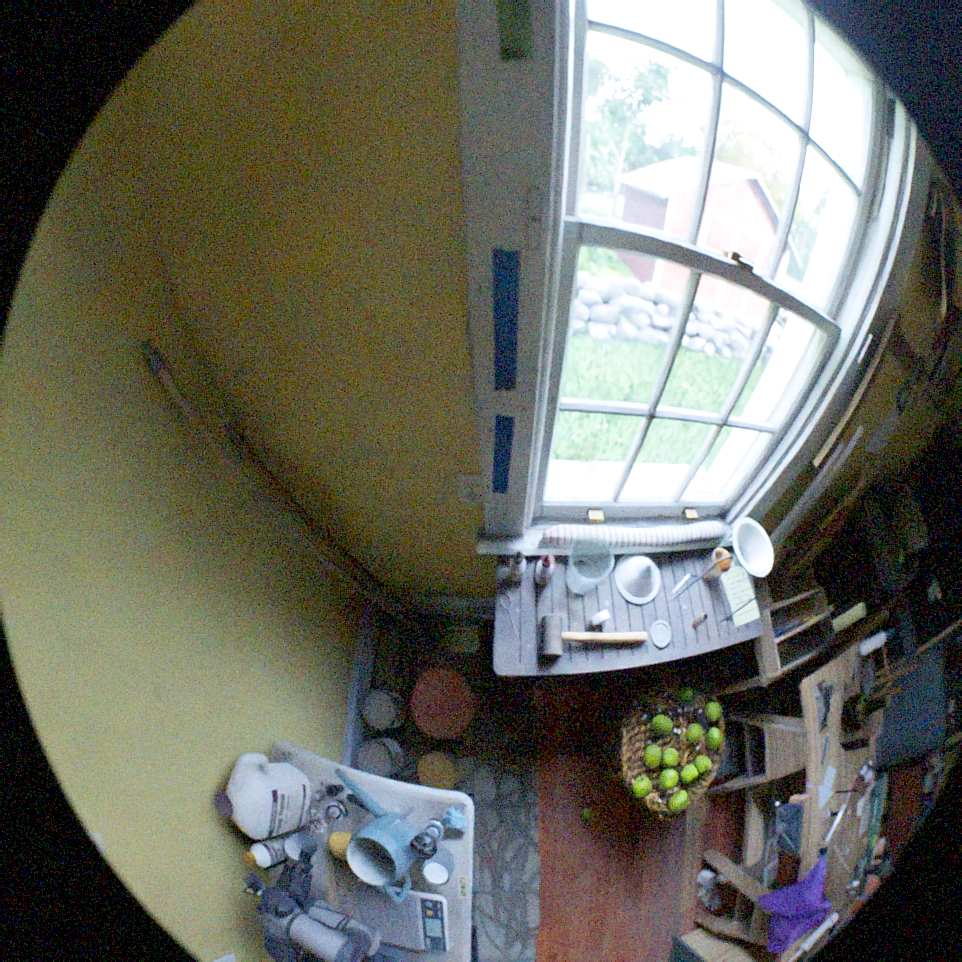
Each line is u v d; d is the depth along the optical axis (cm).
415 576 117.8
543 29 11.6
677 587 78.8
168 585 32.3
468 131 21.7
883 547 47.2
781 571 93.3
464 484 70.9
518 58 14.5
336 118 18.7
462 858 40.6
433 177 27.0
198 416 38.7
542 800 95.7
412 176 26.6
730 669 89.0
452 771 94.7
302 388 50.5
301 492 77.2
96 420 14.9
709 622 71.8
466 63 15.2
